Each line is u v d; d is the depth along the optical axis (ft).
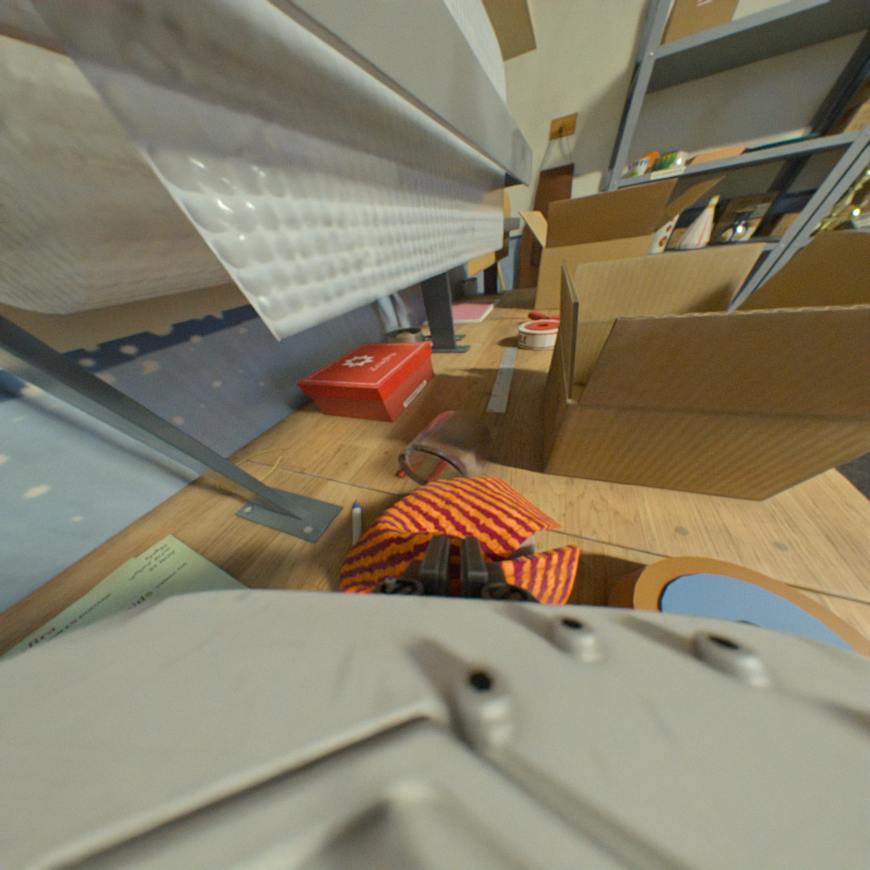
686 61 3.082
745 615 0.441
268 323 1.376
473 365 1.800
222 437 1.271
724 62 3.253
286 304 1.449
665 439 0.649
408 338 2.023
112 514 0.970
